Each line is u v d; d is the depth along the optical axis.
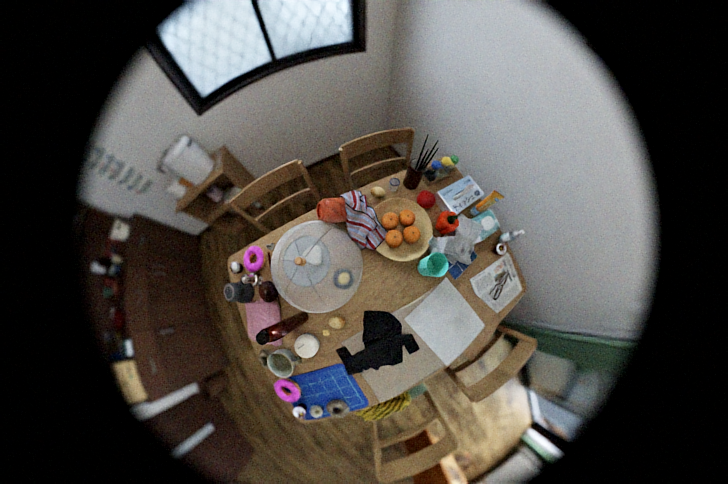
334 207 0.456
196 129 0.525
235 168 0.856
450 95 0.609
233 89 0.497
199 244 1.241
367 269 0.514
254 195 0.585
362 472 0.516
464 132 0.690
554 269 0.460
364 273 0.510
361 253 0.530
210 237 1.270
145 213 0.567
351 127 1.256
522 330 0.602
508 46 0.199
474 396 0.309
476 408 0.755
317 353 0.426
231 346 0.951
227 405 0.708
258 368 0.911
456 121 0.692
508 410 0.673
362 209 0.549
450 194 0.547
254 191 0.569
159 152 0.419
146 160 0.369
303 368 0.406
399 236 0.495
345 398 0.370
